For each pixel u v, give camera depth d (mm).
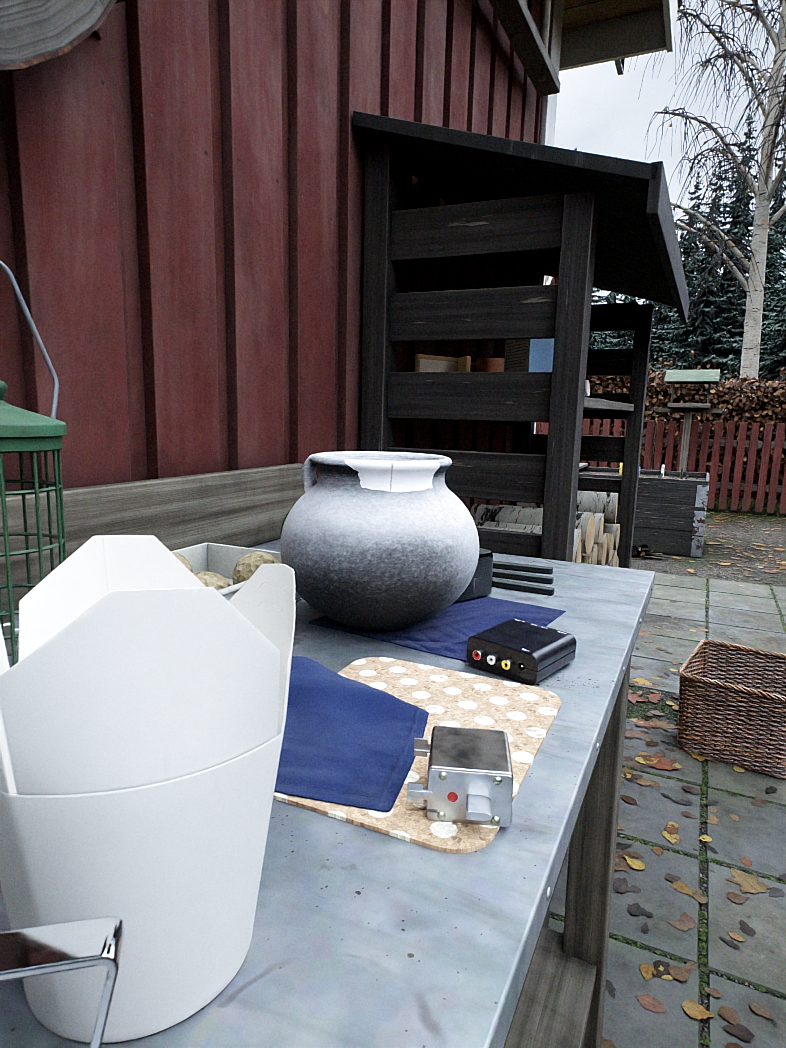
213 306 955
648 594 854
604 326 2331
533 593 819
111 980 145
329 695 478
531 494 1257
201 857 228
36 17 618
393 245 1303
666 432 8088
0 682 189
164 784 212
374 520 587
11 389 715
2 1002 251
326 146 1181
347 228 1272
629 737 2232
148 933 225
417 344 1615
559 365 1184
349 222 1274
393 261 1313
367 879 317
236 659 218
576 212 1138
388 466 597
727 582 4369
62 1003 231
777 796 1927
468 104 1805
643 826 1764
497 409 1261
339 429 1340
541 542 1243
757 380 7773
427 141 1198
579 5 2603
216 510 960
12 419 424
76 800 204
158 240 853
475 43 1777
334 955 273
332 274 1237
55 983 228
